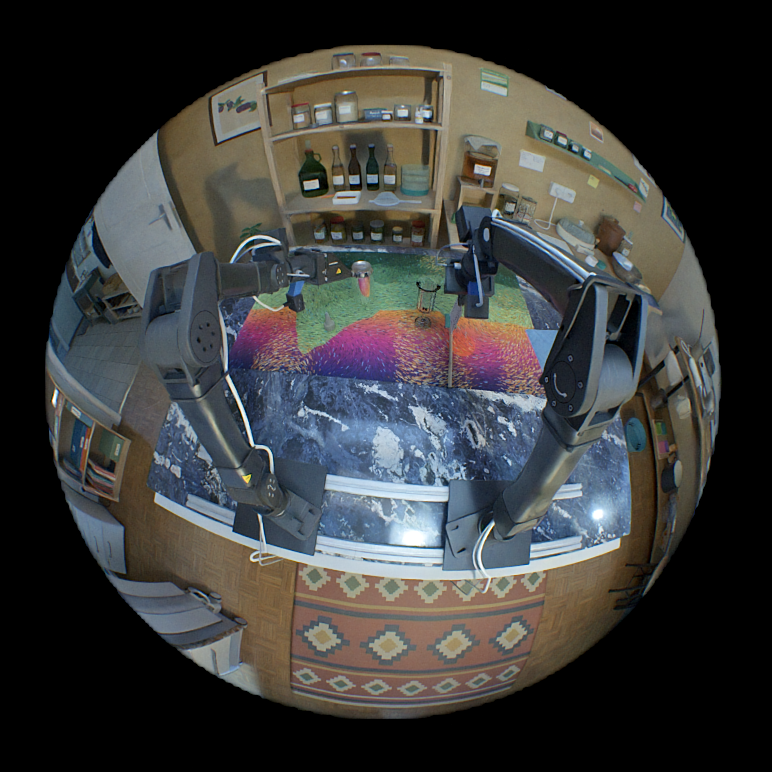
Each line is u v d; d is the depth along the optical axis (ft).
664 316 4.047
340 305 2.518
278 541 1.387
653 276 3.707
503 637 2.475
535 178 3.174
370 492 1.581
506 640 2.423
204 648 1.261
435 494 1.578
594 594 2.514
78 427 2.623
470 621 2.759
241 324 2.465
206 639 1.479
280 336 2.345
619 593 2.241
